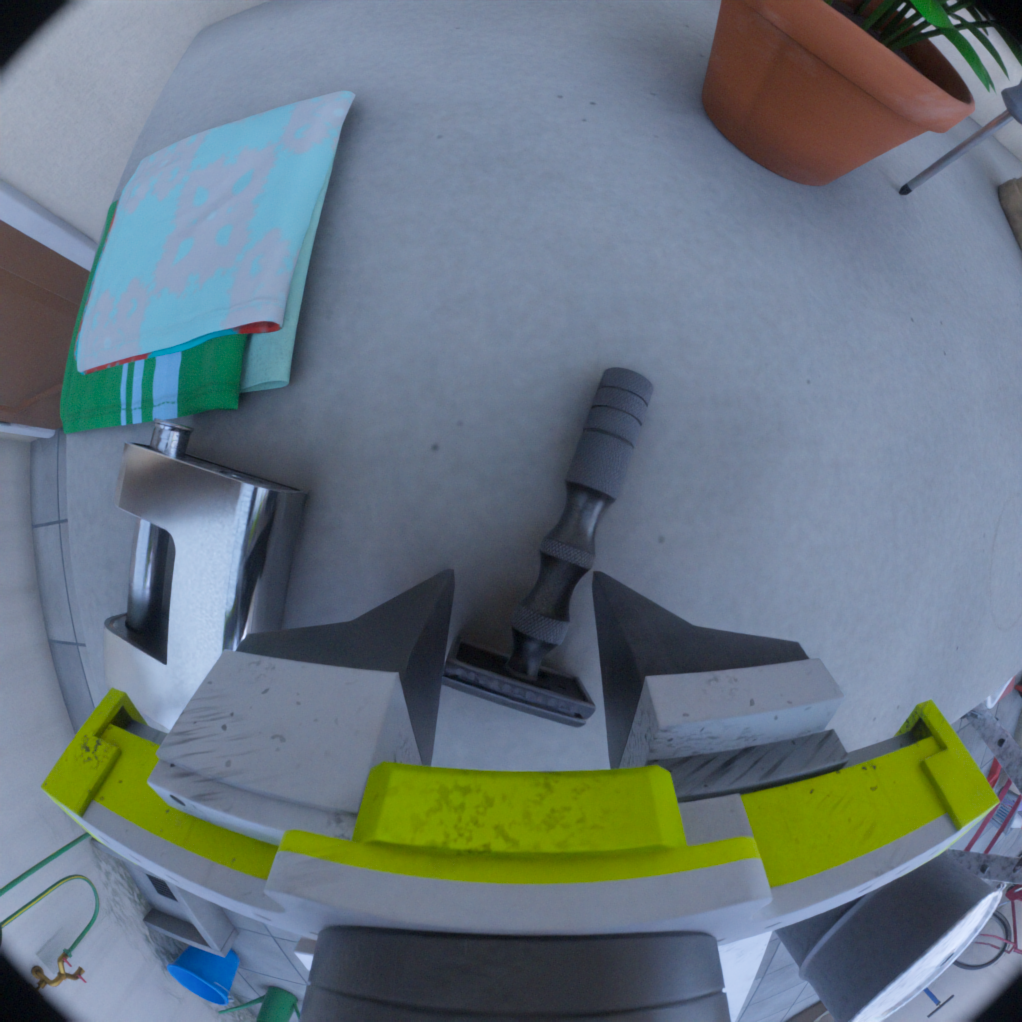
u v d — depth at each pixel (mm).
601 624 115
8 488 760
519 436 138
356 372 135
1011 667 154
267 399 134
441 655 110
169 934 746
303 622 135
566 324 138
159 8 84
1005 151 159
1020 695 1010
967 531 149
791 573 143
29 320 368
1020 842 1158
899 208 146
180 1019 522
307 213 119
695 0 140
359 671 71
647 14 138
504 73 136
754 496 142
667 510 140
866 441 144
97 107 138
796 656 75
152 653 104
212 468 115
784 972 1020
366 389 136
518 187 137
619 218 139
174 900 838
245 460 134
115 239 116
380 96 133
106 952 474
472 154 136
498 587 138
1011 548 152
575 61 137
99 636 131
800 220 142
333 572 136
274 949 916
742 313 141
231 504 103
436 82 134
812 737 64
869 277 144
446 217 136
